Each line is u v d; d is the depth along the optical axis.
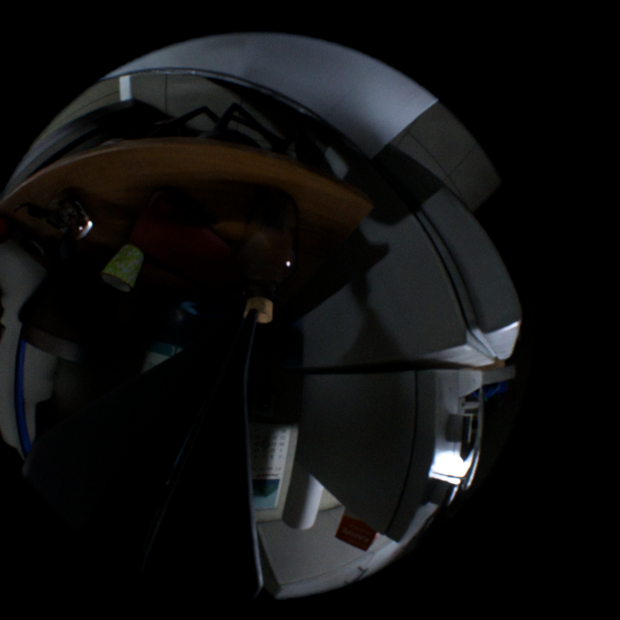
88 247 0.174
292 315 0.541
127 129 0.300
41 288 0.255
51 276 0.288
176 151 0.074
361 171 0.240
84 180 0.076
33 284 0.220
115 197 0.103
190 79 0.192
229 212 0.125
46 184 0.056
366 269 0.229
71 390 0.336
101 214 0.119
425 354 0.117
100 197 0.099
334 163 0.364
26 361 0.200
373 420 0.184
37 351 0.251
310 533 0.254
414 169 0.116
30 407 0.179
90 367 0.388
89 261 0.212
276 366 0.547
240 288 0.253
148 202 0.106
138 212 0.124
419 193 0.120
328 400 0.305
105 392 0.379
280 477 0.405
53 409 0.279
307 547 0.192
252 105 0.318
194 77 0.187
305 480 0.287
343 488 0.171
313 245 0.146
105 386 0.386
